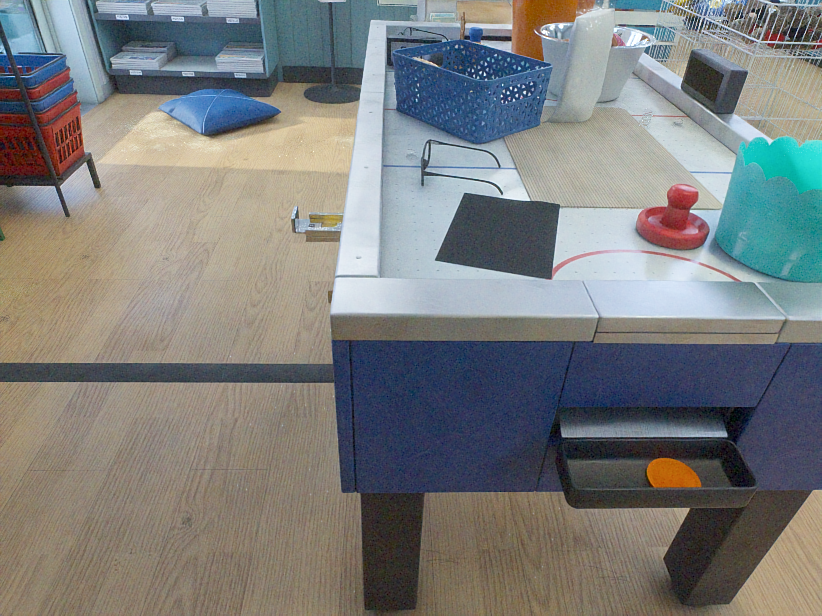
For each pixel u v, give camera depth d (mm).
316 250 2202
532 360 626
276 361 1692
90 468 1368
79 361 1662
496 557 1223
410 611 1126
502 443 707
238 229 2311
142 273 2036
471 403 663
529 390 654
